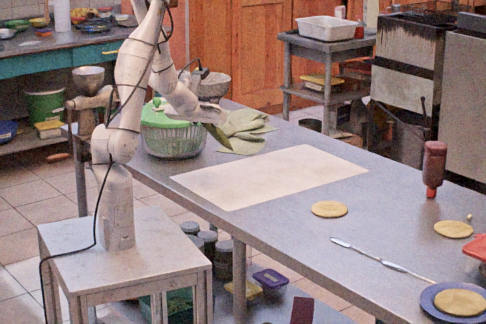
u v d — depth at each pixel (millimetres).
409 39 4430
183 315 2893
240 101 5958
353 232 2154
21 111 5486
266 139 2898
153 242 2111
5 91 5367
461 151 4324
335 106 5070
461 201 2355
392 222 2215
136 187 4830
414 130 4595
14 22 5172
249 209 2300
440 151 2304
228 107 3286
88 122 2891
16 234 4181
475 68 4126
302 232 2154
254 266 3406
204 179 2521
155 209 2318
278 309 3067
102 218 2032
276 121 3106
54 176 4995
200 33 6061
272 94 6139
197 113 2379
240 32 5776
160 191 2499
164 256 2035
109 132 1966
